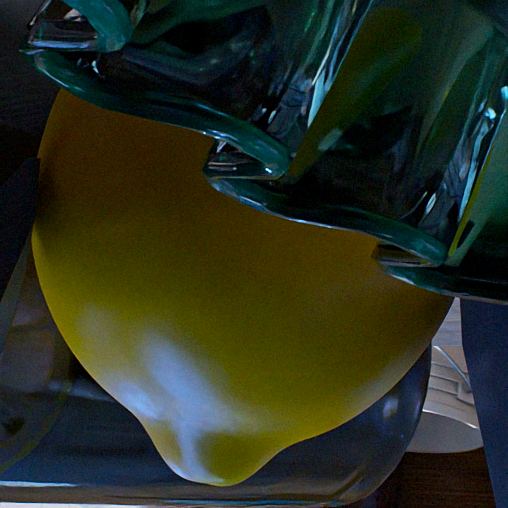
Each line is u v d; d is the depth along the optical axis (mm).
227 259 140
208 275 141
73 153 151
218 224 140
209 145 140
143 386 153
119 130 145
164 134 141
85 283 149
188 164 140
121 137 144
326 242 142
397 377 159
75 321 155
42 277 162
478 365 165
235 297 142
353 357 148
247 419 153
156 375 150
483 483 2127
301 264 141
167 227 141
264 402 150
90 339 154
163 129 142
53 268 156
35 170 153
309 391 150
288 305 143
